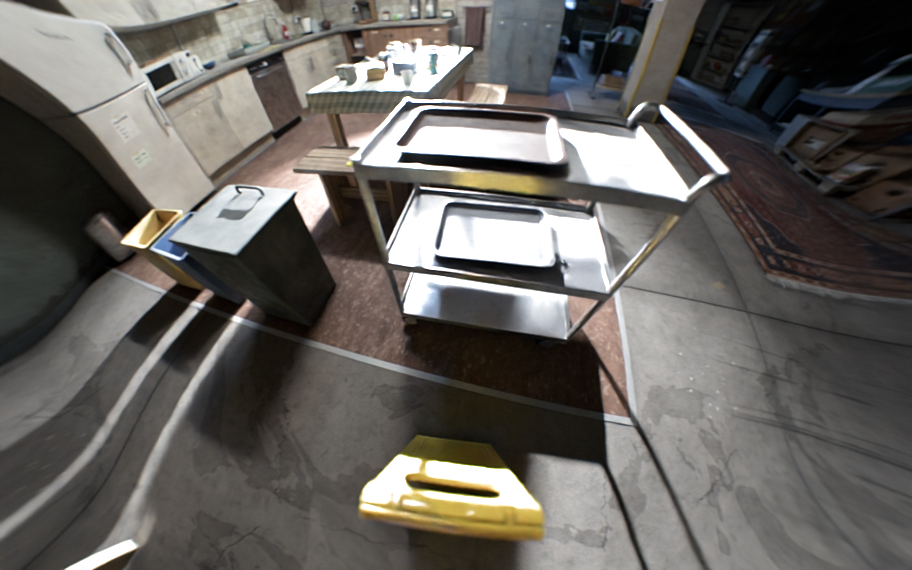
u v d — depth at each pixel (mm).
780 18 3646
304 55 2699
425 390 1071
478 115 718
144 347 1208
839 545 600
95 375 1084
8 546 670
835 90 2549
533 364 1117
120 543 657
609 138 644
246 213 870
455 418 999
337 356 1174
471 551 732
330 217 1800
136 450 877
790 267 1375
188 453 902
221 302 1382
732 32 4020
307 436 967
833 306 1159
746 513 663
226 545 708
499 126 681
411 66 1444
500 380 1082
